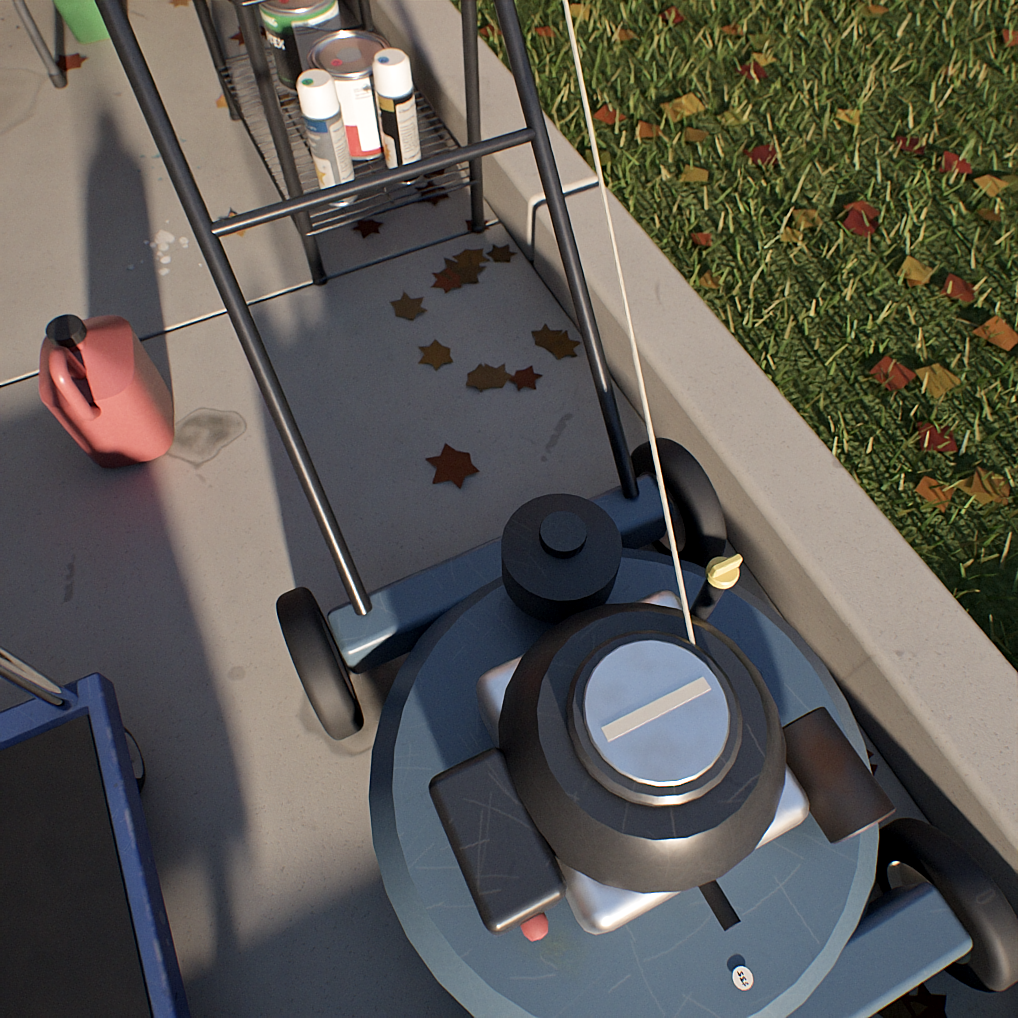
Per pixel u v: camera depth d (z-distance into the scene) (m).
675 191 1.613
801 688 0.870
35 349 1.381
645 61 1.854
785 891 0.764
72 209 1.571
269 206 0.792
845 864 0.780
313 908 0.931
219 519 1.203
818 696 0.866
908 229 1.553
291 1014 0.877
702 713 0.645
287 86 1.563
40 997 0.742
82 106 1.747
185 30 1.905
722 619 0.911
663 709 0.646
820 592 1.013
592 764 0.633
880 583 1.003
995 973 0.775
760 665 0.882
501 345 1.383
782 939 0.745
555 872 0.651
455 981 0.746
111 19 0.705
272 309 1.429
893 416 1.316
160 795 0.996
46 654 1.093
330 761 1.018
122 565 1.163
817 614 1.040
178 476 1.244
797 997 0.733
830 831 0.724
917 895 0.785
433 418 1.301
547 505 0.855
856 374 1.363
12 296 1.447
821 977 0.746
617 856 0.630
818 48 1.880
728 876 0.768
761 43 1.881
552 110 1.756
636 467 1.110
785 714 0.853
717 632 0.720
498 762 0.696
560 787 0.642
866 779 0.725
